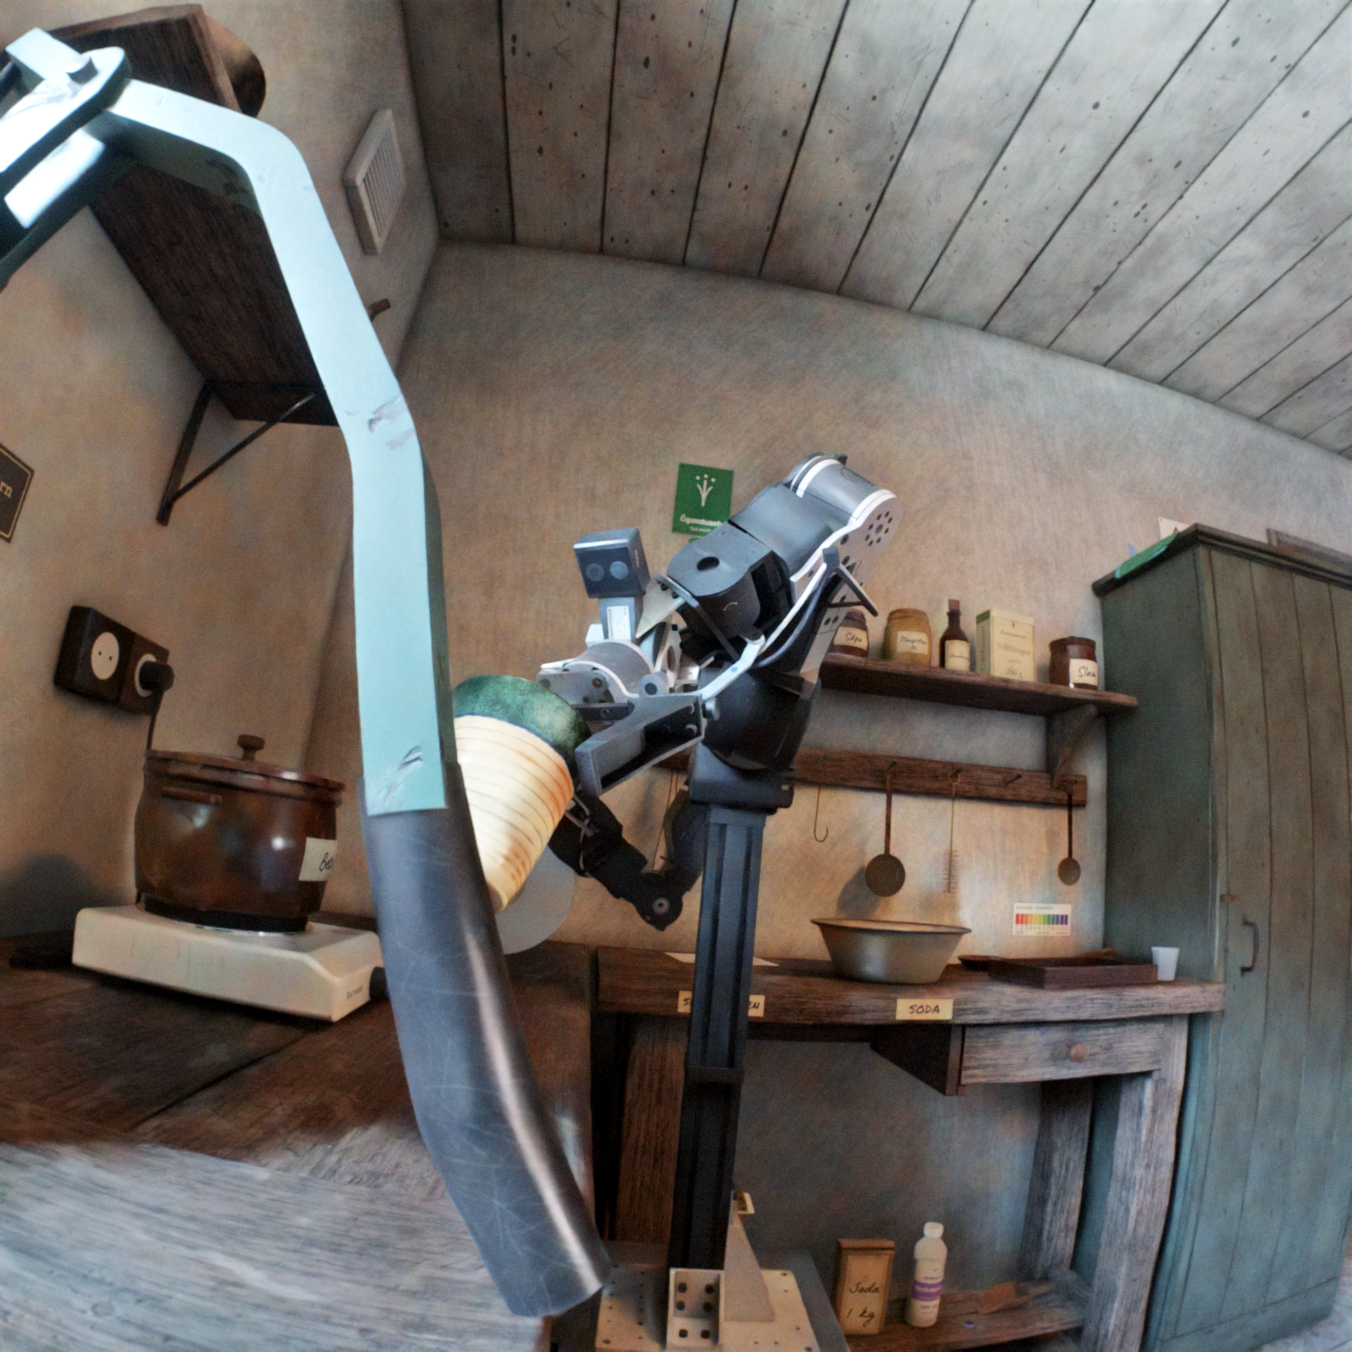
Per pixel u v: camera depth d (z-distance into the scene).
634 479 1.617
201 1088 0.355
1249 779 1.302
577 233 1.663
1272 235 1.326
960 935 1.161
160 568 0.813
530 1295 0.147
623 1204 0.972
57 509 0.601
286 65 0.778
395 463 0.183
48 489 0.581
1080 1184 1.328
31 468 0.549
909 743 1.588
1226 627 1.365
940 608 1.666
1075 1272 1.352
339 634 1.450
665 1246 0.909
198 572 0.909
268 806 0.567
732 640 0.598
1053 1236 1.296
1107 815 1.620
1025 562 1.731
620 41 1.146
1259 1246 1.106
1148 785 1.491
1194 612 1.400
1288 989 1.226
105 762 0.737
